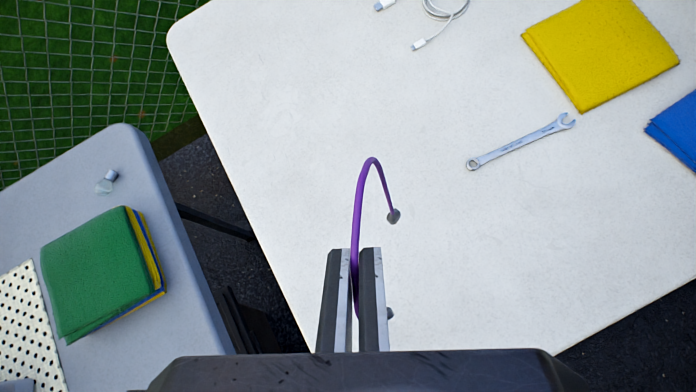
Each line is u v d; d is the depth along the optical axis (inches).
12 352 23.35
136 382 21.59
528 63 21.88
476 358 3.59
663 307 43.02
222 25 26.37
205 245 54.60
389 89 23.03
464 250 20.12
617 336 43.15
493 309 19.22
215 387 3.53
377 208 21.47
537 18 22.41
